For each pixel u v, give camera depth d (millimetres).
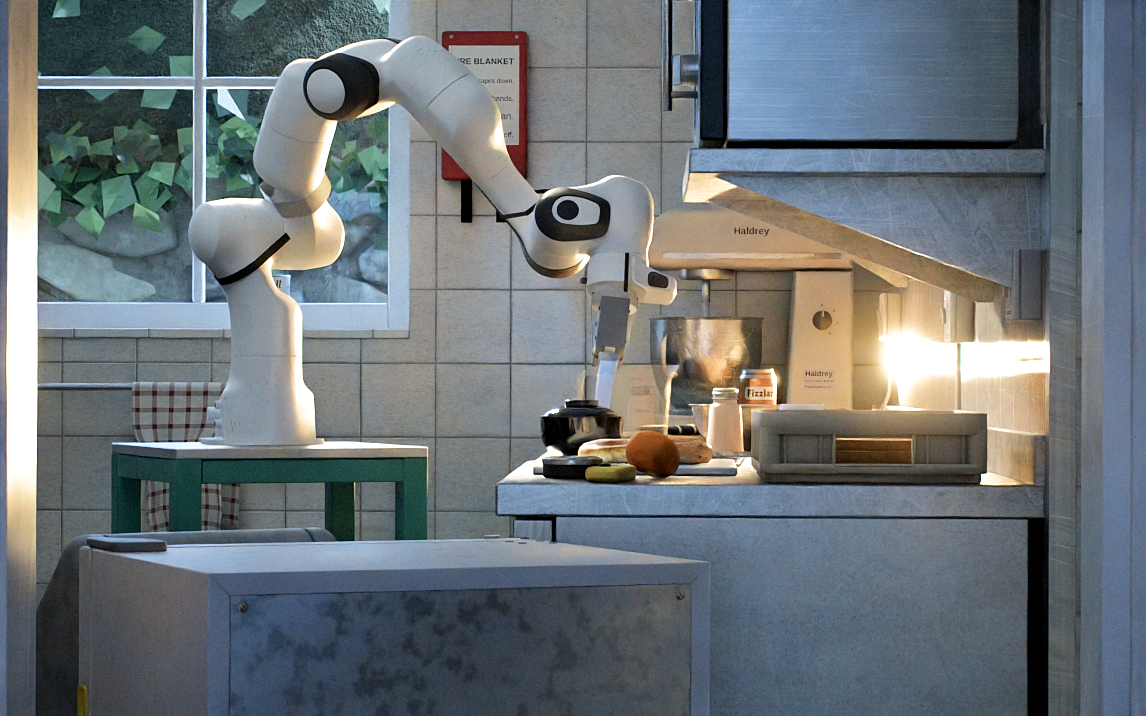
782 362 6274
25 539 2622
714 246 5983
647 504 3691
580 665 2846
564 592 2839
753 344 6004
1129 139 2526
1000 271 3747
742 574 3691
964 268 3748
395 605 2776
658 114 6279
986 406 4333
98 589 3051
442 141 4654
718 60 3757
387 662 2773
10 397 2558
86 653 3094
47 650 3491
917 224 3749
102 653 3036
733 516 3690
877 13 3752
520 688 2823
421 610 2785
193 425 6229
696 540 3692
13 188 2567
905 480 3713
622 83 6280
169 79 6459
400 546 3140
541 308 6284
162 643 2840
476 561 2891
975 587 3685
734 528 3691
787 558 3690
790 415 3709
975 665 3685
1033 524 3803
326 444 4951
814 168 3694
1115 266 2526
